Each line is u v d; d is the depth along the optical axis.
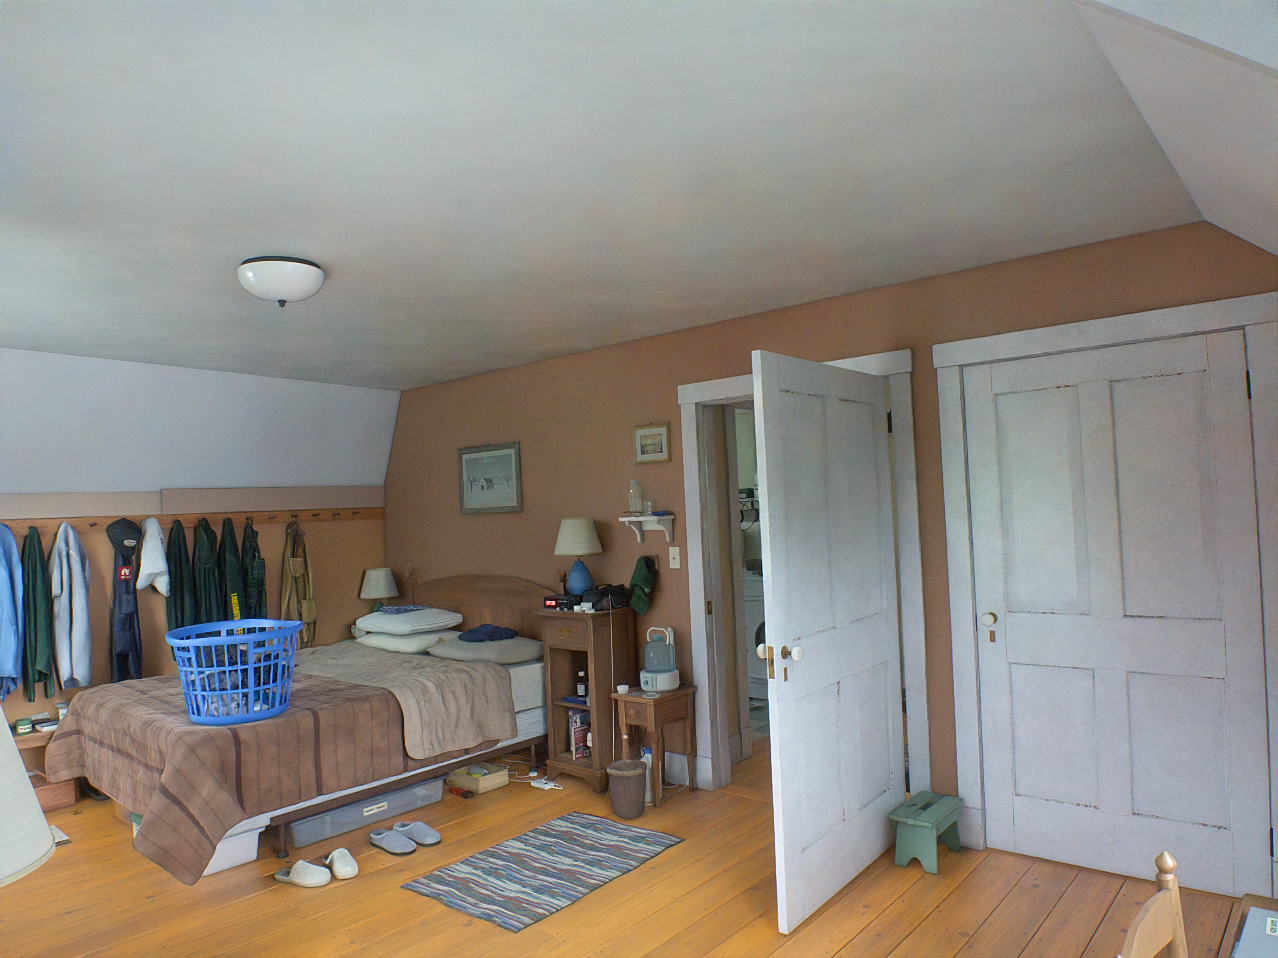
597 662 4.417
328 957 2.797
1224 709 2.882
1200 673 2.923
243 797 3.425
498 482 5.438
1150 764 3.030
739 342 4.216
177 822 3.207
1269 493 2.771
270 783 3.516
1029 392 3.319
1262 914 1.309
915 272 3.490
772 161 2.272
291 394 5.460
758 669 6.176
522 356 5.018
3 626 4.323
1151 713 3.029
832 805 3.112
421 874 3.448
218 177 2.183
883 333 3.712
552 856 3.572
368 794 3.889
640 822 3.933
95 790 4.606
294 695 4.038
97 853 3.746
